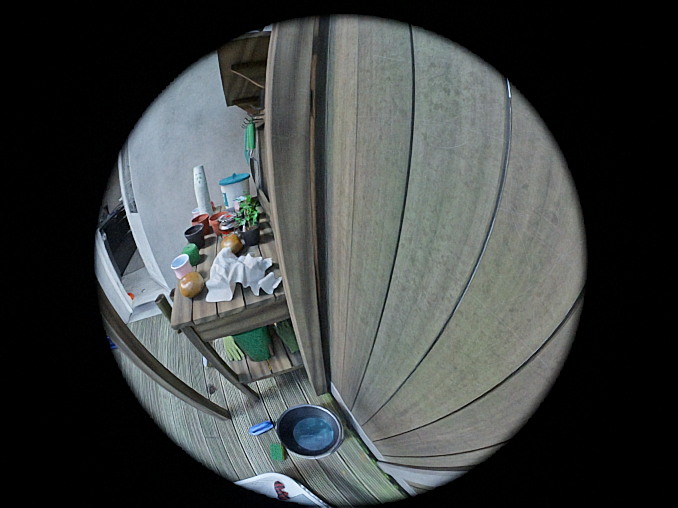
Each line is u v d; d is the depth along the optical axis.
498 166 0.100
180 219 1.098
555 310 0.074
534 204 0.082
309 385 1.046
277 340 0.958
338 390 0.855
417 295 0.228
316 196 0.433
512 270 0.112
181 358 1.020
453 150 0.131
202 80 0.611
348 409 0.803
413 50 0.103
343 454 0.679
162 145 0.733
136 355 0.298
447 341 0.192
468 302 0.160
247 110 0.777
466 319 0.164
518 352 0.106
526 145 0.069
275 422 0.818
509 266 0.114
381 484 0.486
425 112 0.137
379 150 0.213
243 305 0.522
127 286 1.474
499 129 0.084
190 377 0.919
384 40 0.114
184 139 0.819
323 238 0.461
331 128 0.294
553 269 0.075
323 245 0.473
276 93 0.227
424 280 0.212
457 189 0.144
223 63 0.238
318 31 0.191
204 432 0.621
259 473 0.497
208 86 0.673
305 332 0.582
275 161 0.300
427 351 0.235
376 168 0.230
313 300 0.523
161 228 1.030
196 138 0.869
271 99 0.231
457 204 0.149
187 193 1.040
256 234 0.746
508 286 0.117
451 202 0.154
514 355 0.110
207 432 0.630
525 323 0.102
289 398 0.961
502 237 0.115
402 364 0.291
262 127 0.897
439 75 0.100
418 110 0.142
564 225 0.061
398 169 0.198
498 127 0.084
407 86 0.136
